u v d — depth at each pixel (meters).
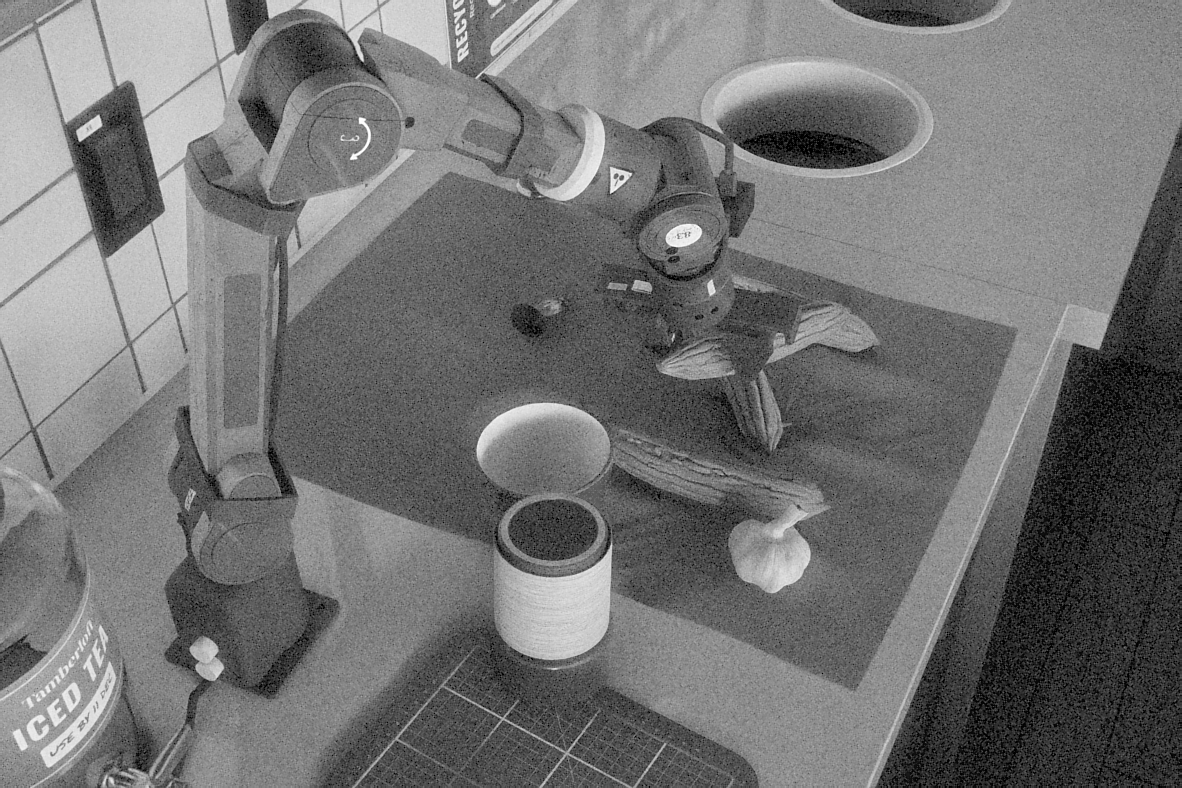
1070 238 1.323
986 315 1.243
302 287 1.291
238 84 0.789
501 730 0.935
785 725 0.936
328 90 0.722
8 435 1.053
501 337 1.228
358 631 1.000
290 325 1.250
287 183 0.745
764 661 0.974
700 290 0.978
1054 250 1.310
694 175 0.888
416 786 0.905
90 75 1.019
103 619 0.829
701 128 0.999
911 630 0.991
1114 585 2.138
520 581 0.881
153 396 1.186
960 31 1.617
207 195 0.754
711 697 0.954
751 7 1.667
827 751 0.920
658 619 1.003
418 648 0.988
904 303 1.256
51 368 1.073
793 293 1.196
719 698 0.953
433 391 1.182
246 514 0.871
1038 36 1.606
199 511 0.888
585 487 0.979
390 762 0.918
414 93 0.765
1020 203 1.366
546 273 1.297
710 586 1.023
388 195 1.396
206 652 0.935
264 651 0.960
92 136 1.031
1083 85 1.526
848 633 0.990
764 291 1.183
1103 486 2.291
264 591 0.939
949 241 1.323
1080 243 1.317
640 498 1.082
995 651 1.830
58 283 1.053
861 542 1.051
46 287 1.043
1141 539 2.204
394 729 0.937
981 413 1.150
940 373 1.187
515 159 0.823
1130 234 1.326
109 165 1.054
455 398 1.176
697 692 0.957
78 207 1.048
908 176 1.403
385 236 1.344
